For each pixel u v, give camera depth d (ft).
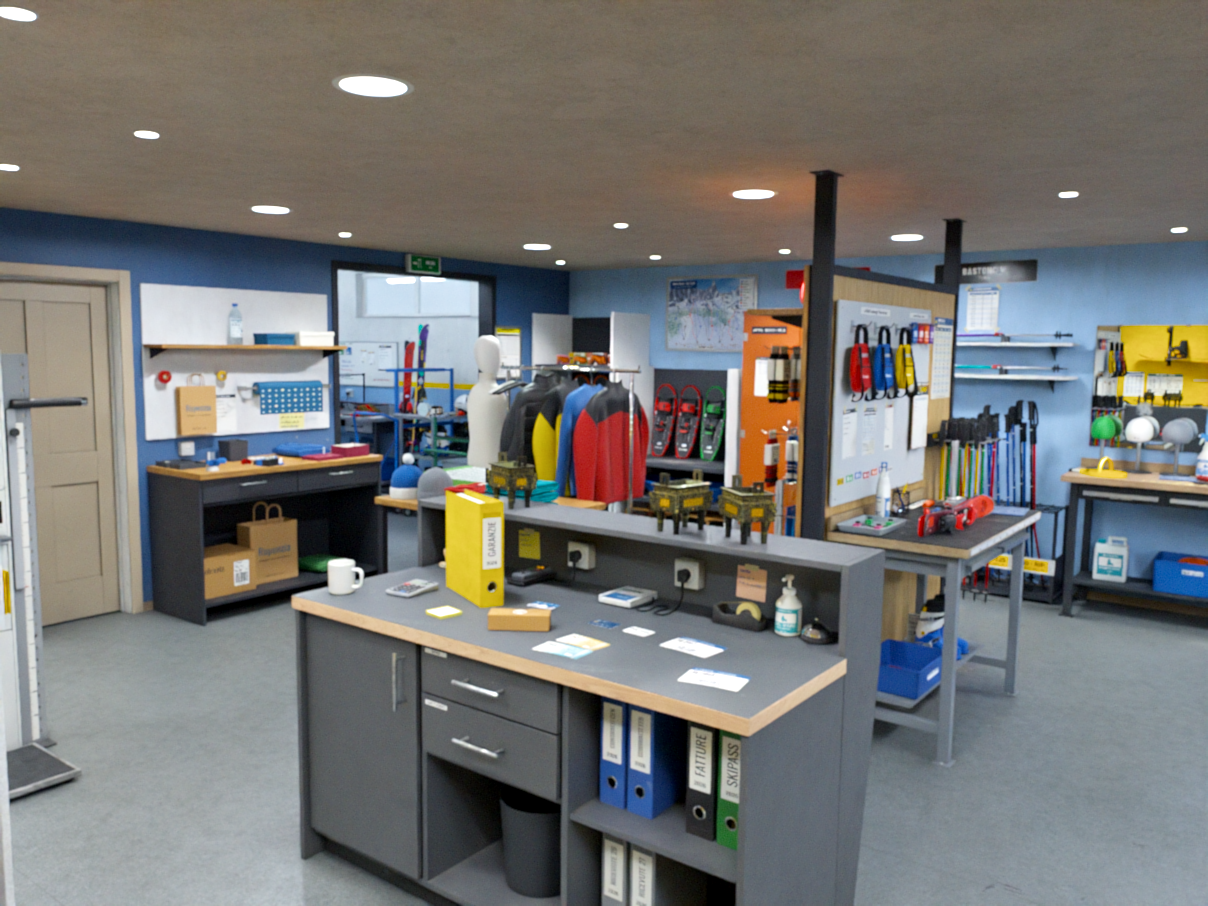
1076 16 6.669
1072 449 21.351
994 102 8.986
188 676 15.693
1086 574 20.882
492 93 8.891
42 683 12.952
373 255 23.433
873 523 13.765
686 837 7.667
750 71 8.085
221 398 20.420
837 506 13.584
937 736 13.626
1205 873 10.110
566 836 8.057
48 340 18.016
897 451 15.101
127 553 19.155
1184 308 19.862
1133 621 19.627
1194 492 18.253
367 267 23.282
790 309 13.128
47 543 18.232
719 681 7.443
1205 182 13.000
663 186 13.866
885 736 13.603
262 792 11.668
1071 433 21.338
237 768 12.318
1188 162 11.667
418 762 9.071
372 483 21.602
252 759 12.590
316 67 8.127
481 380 21.004
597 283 28.861
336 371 22.785
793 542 8.927
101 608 19.142
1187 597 19.060
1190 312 19.804
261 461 19.402
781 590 9.118
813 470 13.077
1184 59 7.608
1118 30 6.946
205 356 20.058
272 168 12.831
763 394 24.168
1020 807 11.527
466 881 9.190
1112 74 8.040
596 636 8.581
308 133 10.674
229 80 8.563
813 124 9.950
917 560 12.696
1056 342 21.374
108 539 19.149
